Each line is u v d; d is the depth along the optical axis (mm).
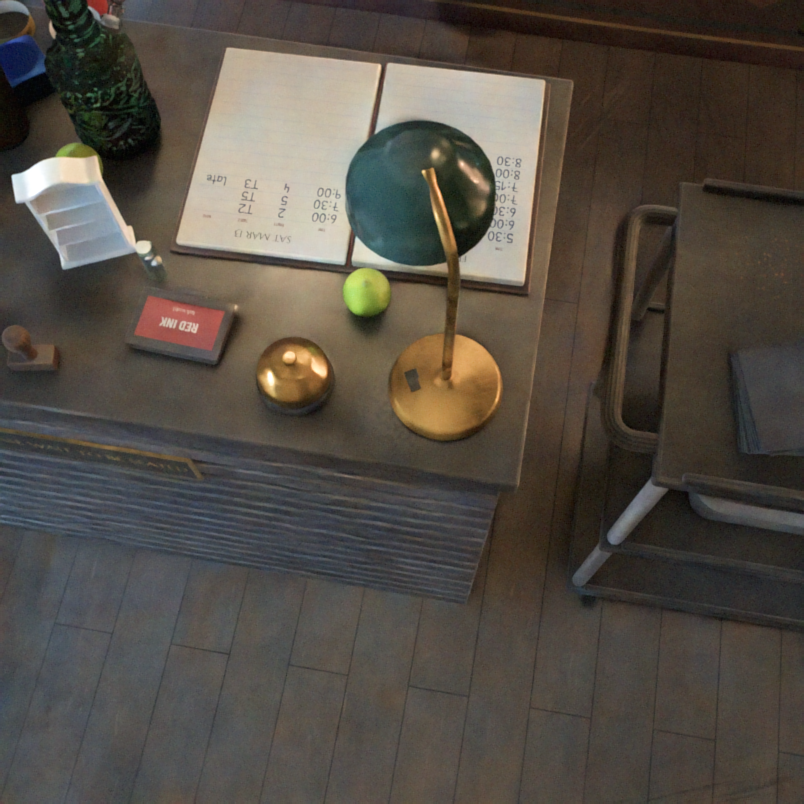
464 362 1030
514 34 2400
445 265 1078
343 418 1029
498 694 1807
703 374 1137
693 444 1105
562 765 1760
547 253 1107
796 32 2400
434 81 1174
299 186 1121
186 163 1151
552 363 2063
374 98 1171
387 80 1175
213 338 1045
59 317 1073
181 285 1089
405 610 1865
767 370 1095
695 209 1223
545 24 2406
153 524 1576
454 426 1008
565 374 2053
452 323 884
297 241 1094
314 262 1095
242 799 1737
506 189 1116
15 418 1144
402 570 1571
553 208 1129
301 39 2391
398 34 2398
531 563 1900
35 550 1907
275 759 1763
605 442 1816
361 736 1778
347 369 1051
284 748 1770
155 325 1050
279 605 1868
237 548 1636
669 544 1407
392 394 1025
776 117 2307
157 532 1626
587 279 2140
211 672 1820
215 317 1054
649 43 2385
